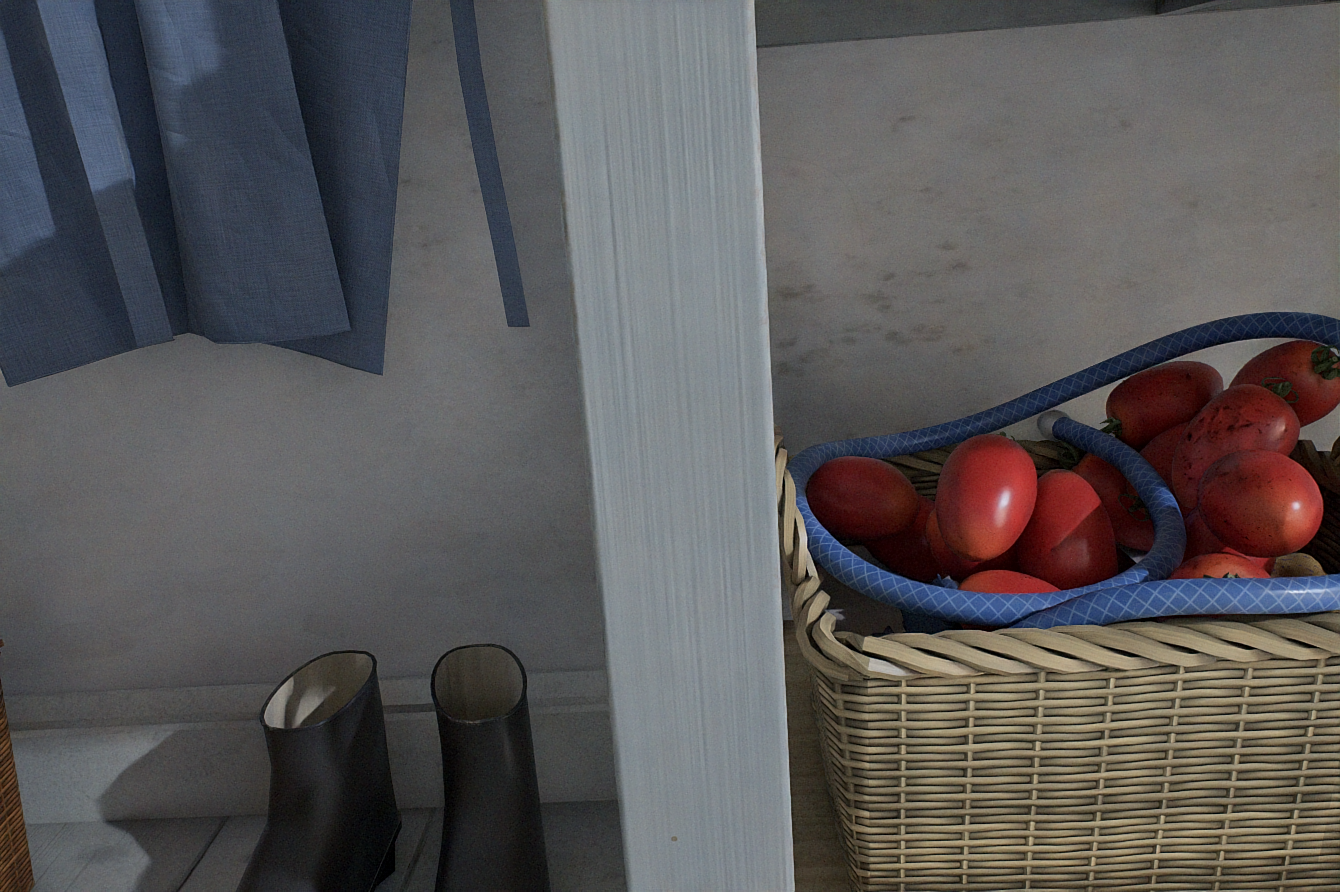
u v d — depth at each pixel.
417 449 0.928
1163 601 0.460
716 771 0.350
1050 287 0.870
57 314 0.853
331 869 0.799
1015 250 0.863
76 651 0.996
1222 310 0.871
